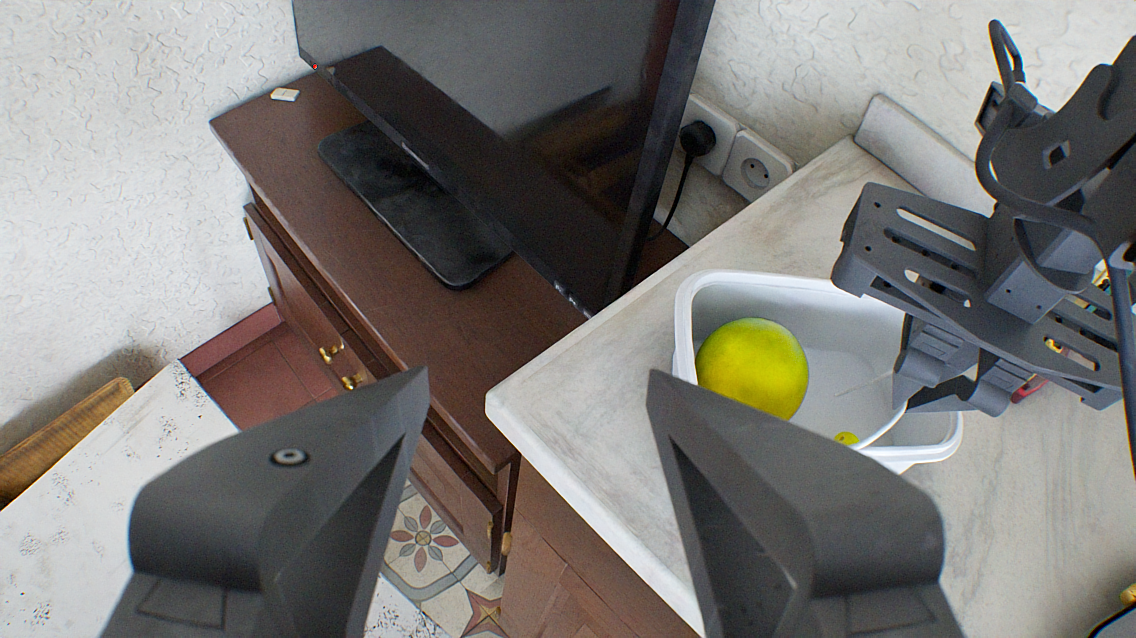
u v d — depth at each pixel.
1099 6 0.379
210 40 0.901
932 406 0.296
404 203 0.887
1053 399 0.453
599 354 0.432
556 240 0.712
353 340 1.009
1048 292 0.204
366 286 0.815
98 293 1.039
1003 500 0.394
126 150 0.912
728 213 0.833
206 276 1.233
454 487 0.957
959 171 0.535
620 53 0.494
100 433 0.384
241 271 1.300
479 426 0.721
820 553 0.070
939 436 0.361
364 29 0.786
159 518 0.068
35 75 0.713
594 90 0.541
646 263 0.888
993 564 0.365
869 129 0.591
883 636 0.065
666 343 0.443
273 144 0.956
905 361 0.261
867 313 0.417
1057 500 0.397
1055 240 0.182
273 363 1.429
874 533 0.071
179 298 1.211
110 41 0.768
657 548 0.359
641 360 0.433
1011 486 0.401
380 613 0.349
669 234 0.925
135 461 0.377
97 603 0.319
